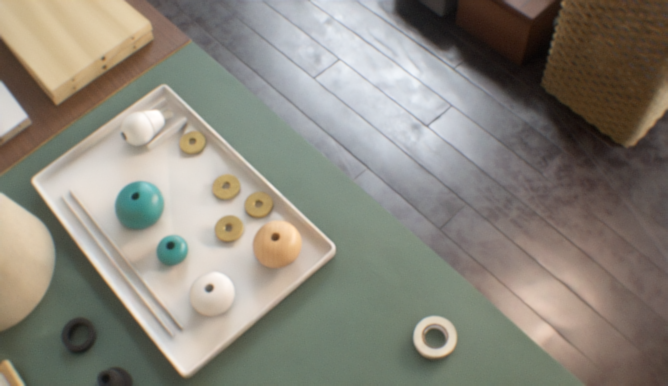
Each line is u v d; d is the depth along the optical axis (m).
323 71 1.964
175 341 0.758
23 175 0.896
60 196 0.869
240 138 0.906
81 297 0.796
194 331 0.763
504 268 1.610
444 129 1.832
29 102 0.965
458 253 1.638
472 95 1.889
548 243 1.637
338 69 1.963
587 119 1.814
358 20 2.064
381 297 0.778
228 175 0.864
